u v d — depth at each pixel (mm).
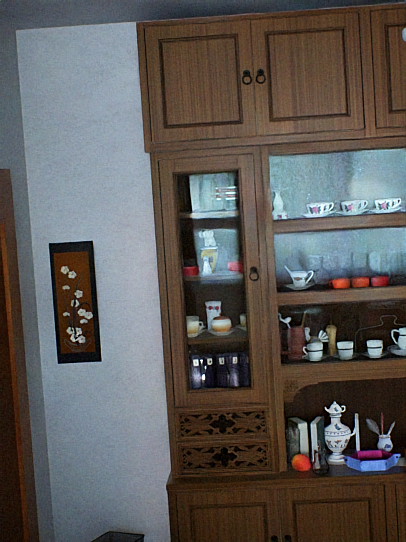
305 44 4427
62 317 4940
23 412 4476
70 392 4992
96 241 4928
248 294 4563
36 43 4869
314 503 4529
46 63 4874
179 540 4571
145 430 4989
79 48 4861
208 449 4623
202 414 4613
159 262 4570
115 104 4873
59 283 4927
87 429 5002
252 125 4465
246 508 4547
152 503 5016
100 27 4849
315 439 4620
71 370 4983
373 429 4815
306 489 4528
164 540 5027
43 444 4937
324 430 4760
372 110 4435
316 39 4424
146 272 4929
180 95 4469
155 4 4409
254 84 4452
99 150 4894
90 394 4988
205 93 4464
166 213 4552
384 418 4914
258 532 4553
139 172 4893
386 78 4422
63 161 4906
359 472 4548
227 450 4620
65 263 4918
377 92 4429
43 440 4941
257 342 4578
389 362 4587
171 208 4550
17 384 4385
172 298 4581
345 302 4581
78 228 4928
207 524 4561
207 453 4624
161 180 4542
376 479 4502
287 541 4527
